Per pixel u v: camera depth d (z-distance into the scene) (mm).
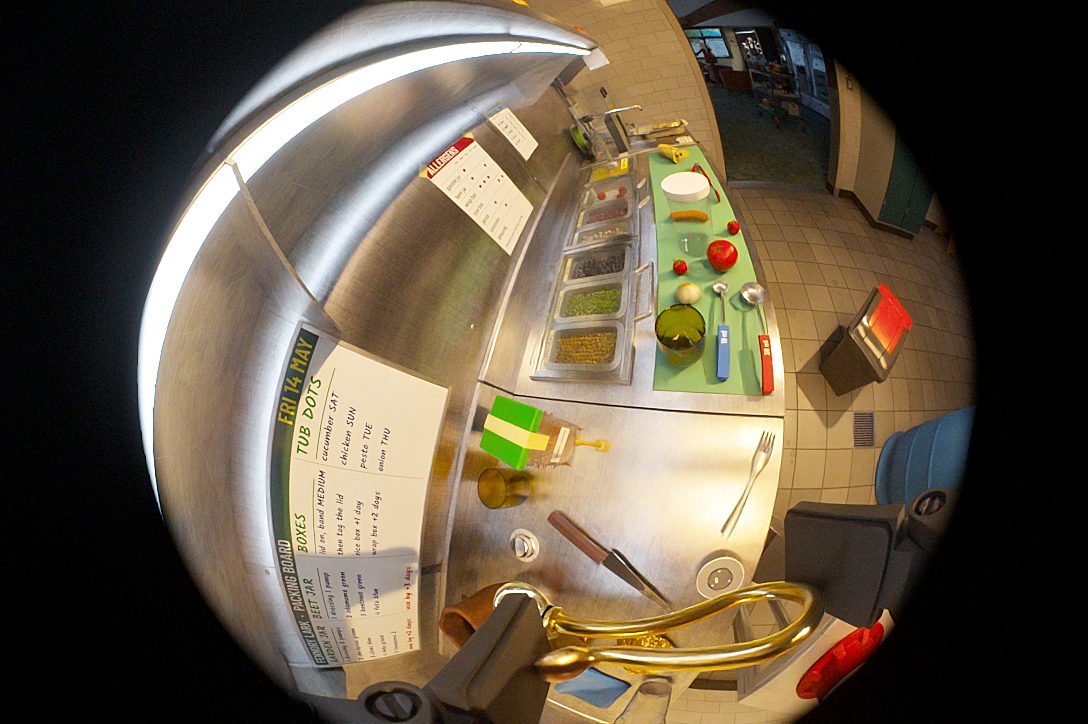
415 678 180
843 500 467
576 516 375
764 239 1090
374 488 275
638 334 432
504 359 514
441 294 391
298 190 81
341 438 239
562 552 360
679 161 530
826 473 591
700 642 169
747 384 301
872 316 328
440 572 360
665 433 350
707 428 317
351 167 160
